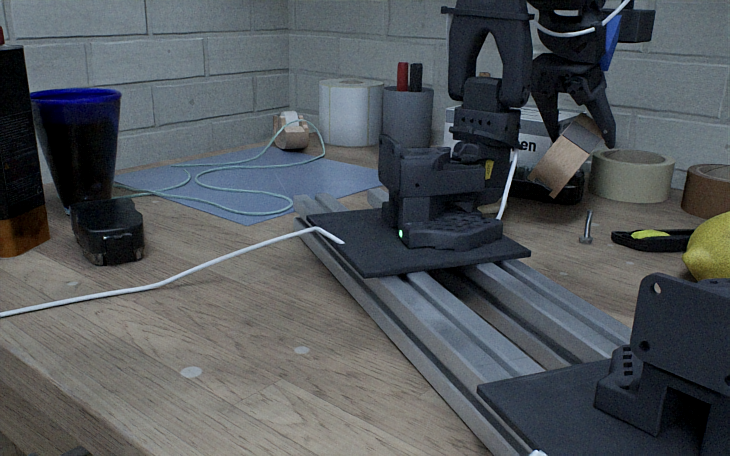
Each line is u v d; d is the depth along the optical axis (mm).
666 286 292
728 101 860
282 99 1360
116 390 436
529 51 556
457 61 585
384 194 727
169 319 531
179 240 699
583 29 669
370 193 739
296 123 1090
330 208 681
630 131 949
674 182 927
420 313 457
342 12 1229
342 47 1250
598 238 726
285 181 920
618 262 661
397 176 549
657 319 298
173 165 984
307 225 700
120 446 402
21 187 645
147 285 579
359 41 1220
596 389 341
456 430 401
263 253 668
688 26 869
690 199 812
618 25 695
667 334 296
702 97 879
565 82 707
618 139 962
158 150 1170
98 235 616
